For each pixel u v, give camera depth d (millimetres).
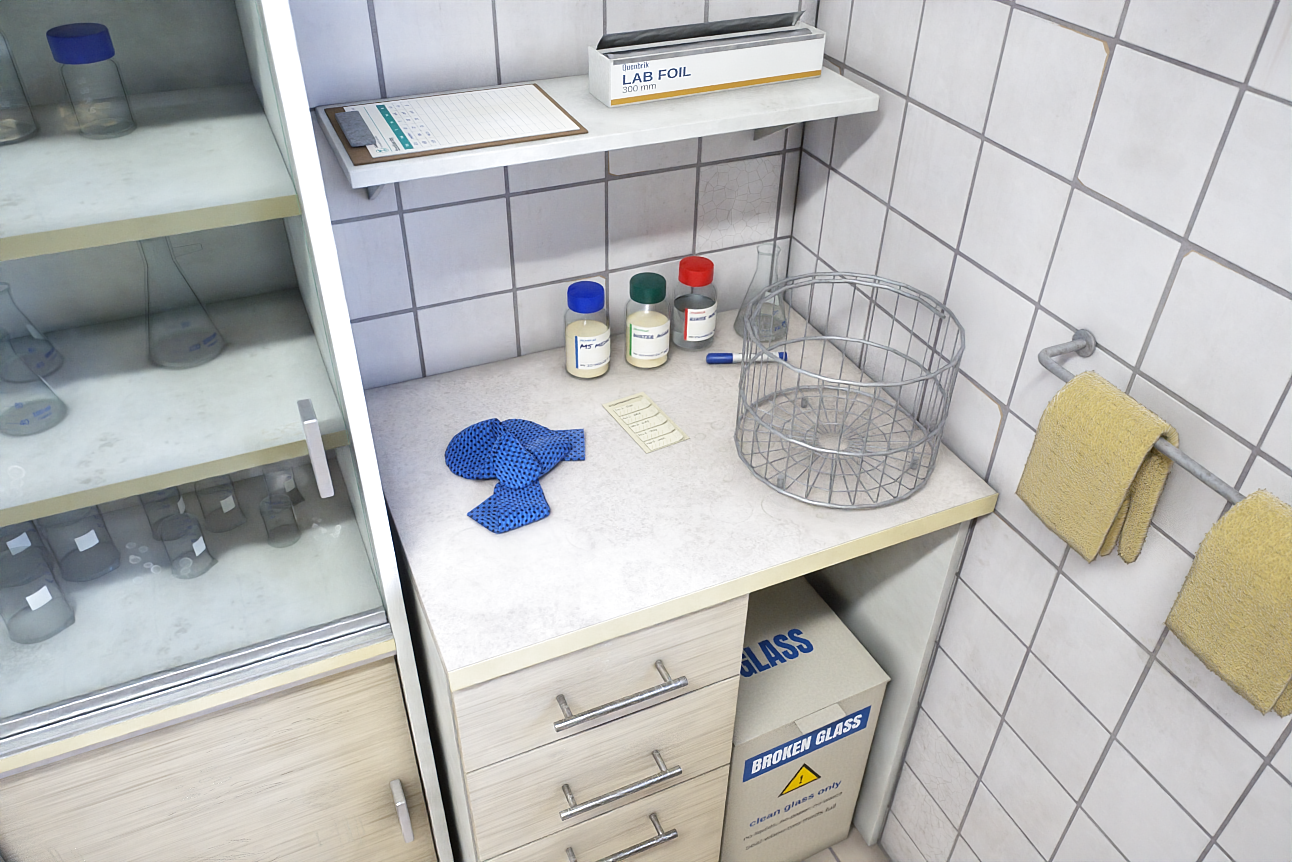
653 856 1477
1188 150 928
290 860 1398
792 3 1389
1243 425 944
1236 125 878
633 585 1144
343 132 1121
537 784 1243
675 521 1234
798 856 1806
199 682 1137
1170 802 1148
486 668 1058
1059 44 1035
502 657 1059
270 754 1260
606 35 1201
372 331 1402
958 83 1186
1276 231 868
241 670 1154
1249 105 863
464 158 1085
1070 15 1014
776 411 1427
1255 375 920
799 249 1612
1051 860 1385
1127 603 1135
